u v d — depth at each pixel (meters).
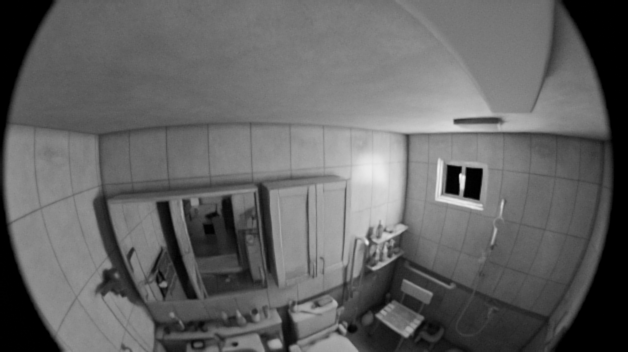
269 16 0.161
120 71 0.170
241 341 0.835
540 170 0.522
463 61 0.128
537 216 0.524
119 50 0.121
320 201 1.029
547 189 0.458
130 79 0.212
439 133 1.361
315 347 1.041
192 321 0.815
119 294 0.467
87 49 0.072
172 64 0.223
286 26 0.185
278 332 1.024
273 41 0.220
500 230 0.826
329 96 0.527
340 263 1.165
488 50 0.088
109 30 0.075
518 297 0.483
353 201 1.402
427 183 1.524
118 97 0.261
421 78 0.323
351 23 0.176
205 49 0.209
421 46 0.200
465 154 1.146
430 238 1.475
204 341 0.741
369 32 0.192
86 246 0.344
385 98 0.518
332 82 0.405
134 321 0.471
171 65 0.225
